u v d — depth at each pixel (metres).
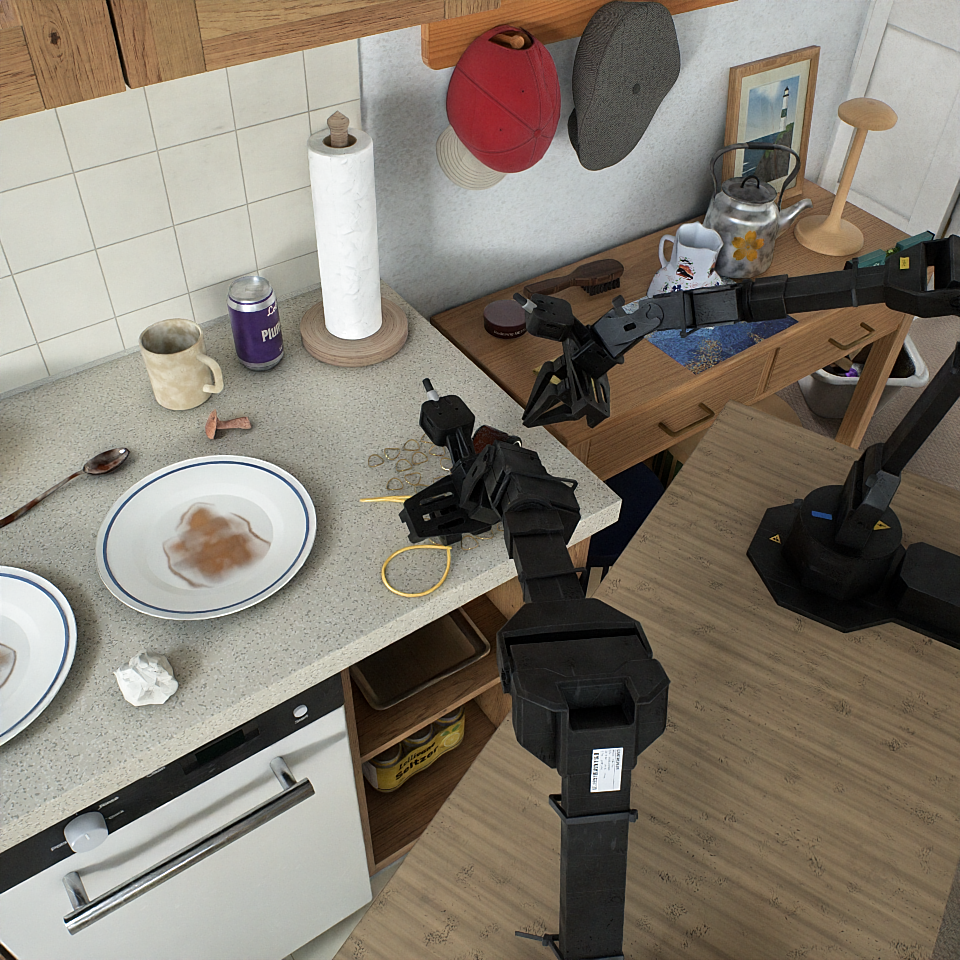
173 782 0.990
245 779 1.080
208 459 1.141
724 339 1.595
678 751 0.993
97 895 1.045
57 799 0.851
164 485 1.114
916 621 1.112
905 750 0.999
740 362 1.572
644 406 1.475
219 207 1.266
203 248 1.290
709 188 1.890
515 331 1.568
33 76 0.737
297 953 1.601
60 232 1.156
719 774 0.975
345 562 1.058
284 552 1.048
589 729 0.559
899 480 1.032
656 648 1.086
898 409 2.690
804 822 0.939
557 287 1.633
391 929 0.855
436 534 0.946
